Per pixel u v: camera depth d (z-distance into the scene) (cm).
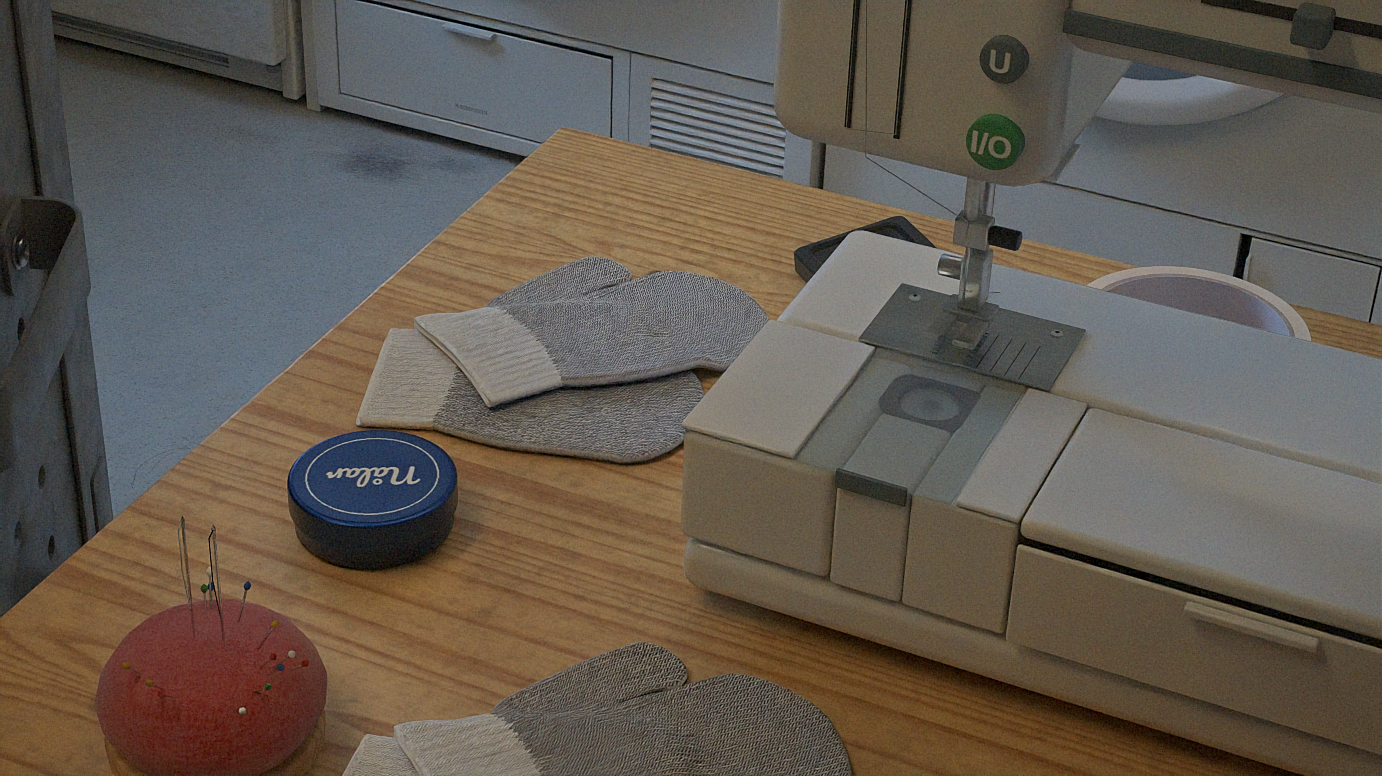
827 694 79.4
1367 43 66.6
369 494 84.2
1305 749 74.5
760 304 99.8
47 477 118.2
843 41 73.0
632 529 86.6
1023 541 76.3
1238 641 73.2
